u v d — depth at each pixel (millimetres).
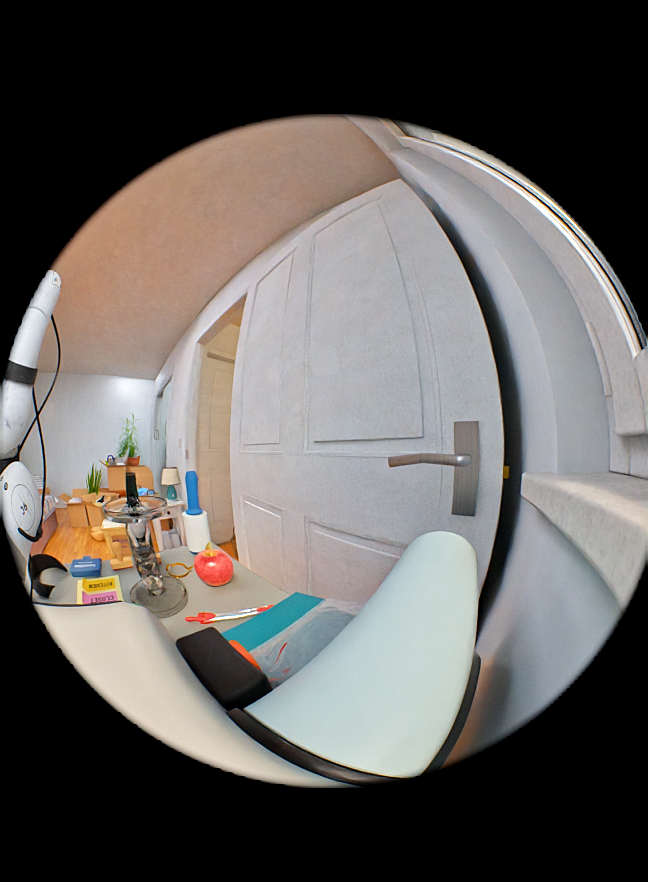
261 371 721
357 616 92
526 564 168
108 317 998
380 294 382
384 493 391
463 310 266
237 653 89
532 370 177
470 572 109
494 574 318
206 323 1427
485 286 271
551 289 96
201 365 1612
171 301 1292
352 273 431
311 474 529
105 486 2313
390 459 318
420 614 71
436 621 65
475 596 90
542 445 172
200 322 1548
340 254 457
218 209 511
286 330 628
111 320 1073
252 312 839
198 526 443
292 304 602
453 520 298
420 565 118
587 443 102
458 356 287
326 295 496
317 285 522
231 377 2134
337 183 457
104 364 1846
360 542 435
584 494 52
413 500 350
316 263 535
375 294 391
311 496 530
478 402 271
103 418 2279
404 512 361
